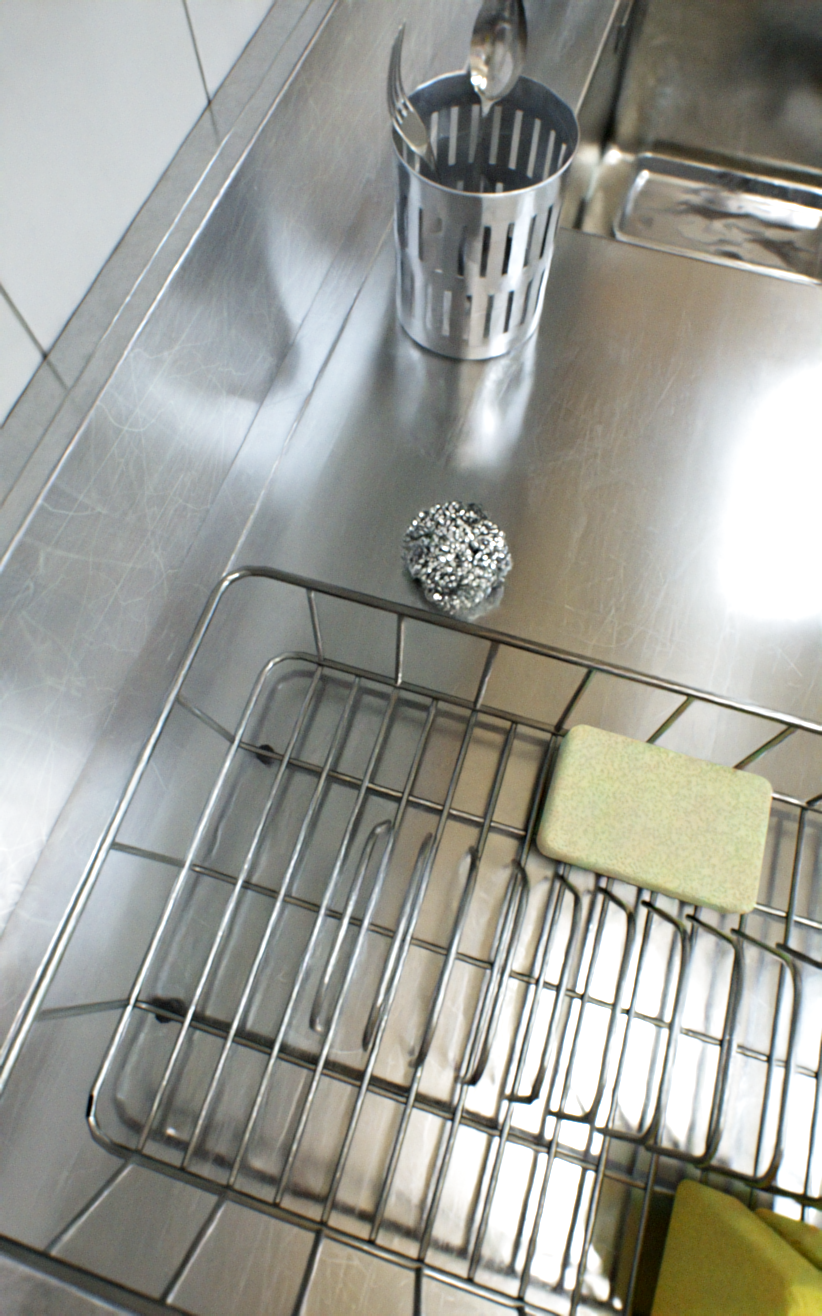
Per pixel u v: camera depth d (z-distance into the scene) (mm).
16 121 306
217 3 409
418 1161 379
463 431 536
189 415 443
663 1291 335
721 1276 294
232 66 442
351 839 436
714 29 912
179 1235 369
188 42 396
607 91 870
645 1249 364
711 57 940
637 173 1069
